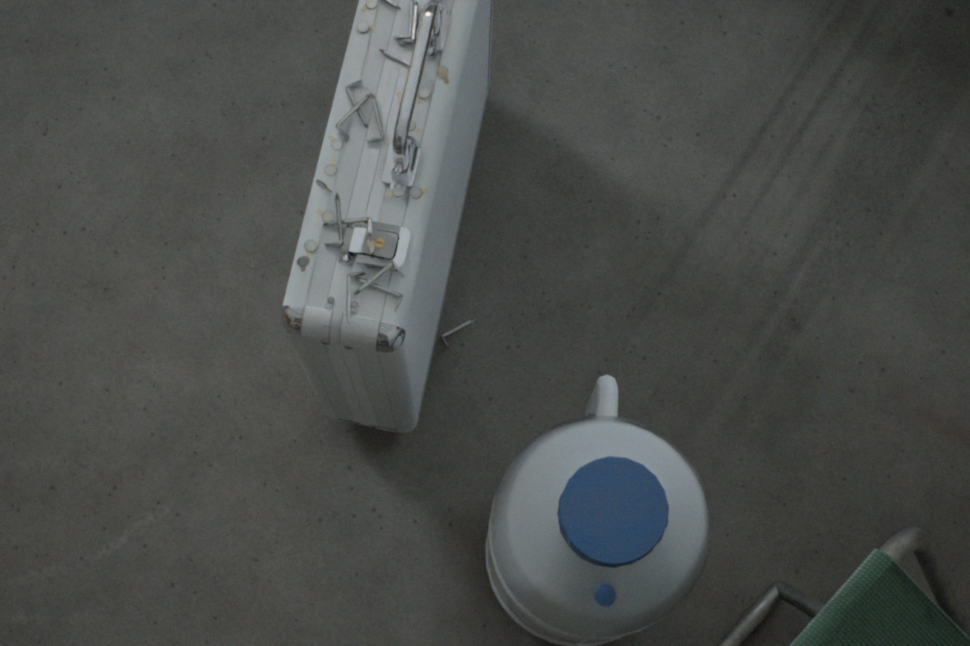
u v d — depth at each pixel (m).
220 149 1.481
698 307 1.436
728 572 1.363
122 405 1.406
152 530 1.372
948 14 1.530
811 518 1.377
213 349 1.422
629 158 1.480
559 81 1.503
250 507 1.378
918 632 0.957
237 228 1.457
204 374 1.415
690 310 1.435
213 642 1.342
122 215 1.461
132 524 1.373
